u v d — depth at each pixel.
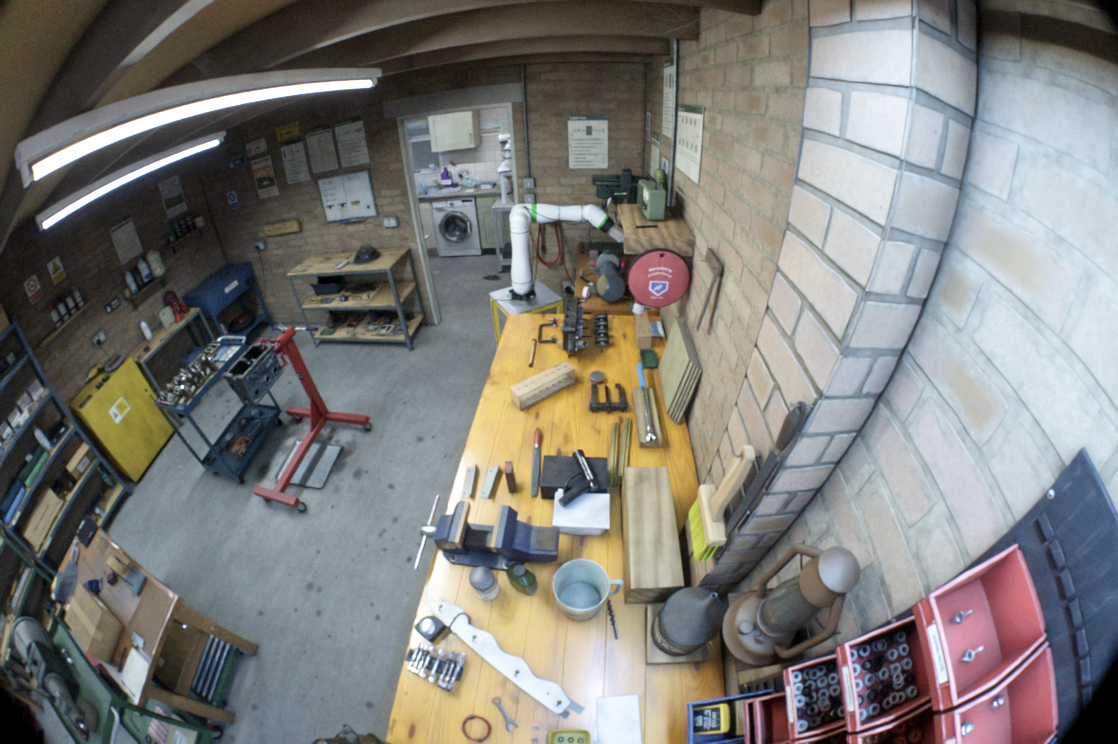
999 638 0.101
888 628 0.218
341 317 3.728
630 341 1.976
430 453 2.503
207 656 1.069
